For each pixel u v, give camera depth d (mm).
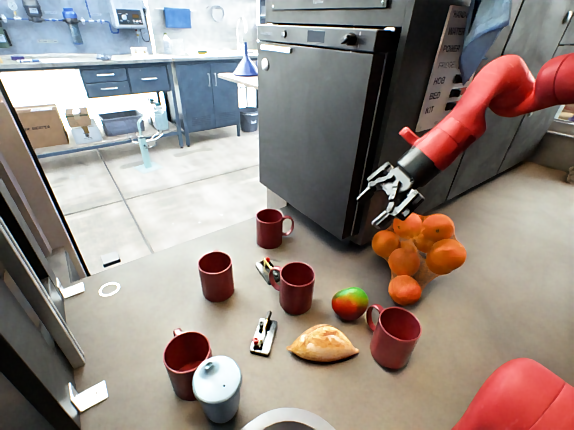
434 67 650
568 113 4074
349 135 696
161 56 2882
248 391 553
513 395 239
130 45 2967
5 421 500
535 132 1338
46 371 435
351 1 625
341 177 762
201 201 2323
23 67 2214
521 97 486
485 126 513
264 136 1000
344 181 758
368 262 865
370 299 748
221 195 2410
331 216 844
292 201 984
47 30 2571
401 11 556
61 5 2550
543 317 714
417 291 693
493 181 1350
